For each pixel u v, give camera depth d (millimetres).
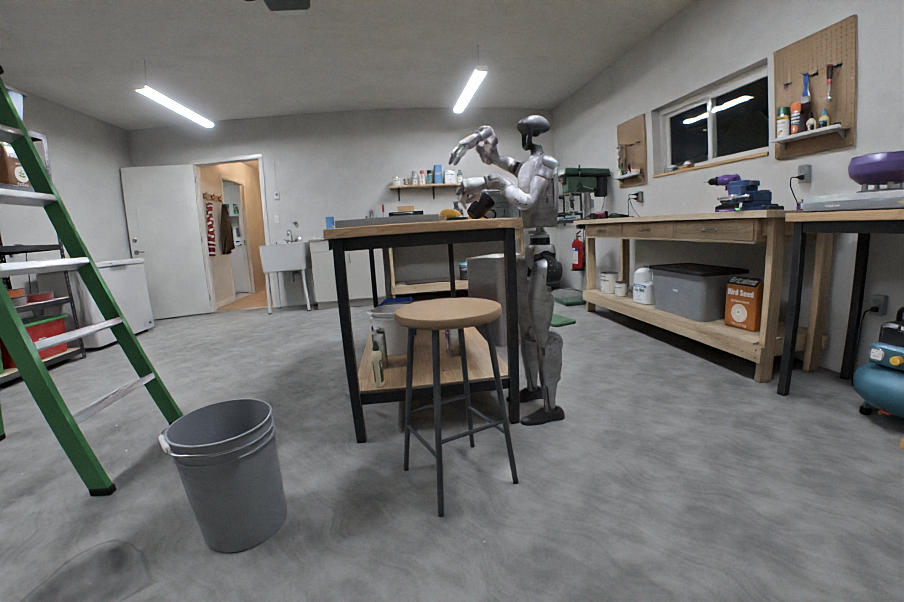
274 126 4631
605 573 821
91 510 1058
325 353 2791
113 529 982
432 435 1561
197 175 4594
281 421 1714
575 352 2503
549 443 1438
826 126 1640
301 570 873
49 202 1330
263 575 853
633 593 757
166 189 4370
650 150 3229
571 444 1416
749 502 979
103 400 1265
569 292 4838
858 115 1542
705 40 2401
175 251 4519
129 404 1907
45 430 1592
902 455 1059
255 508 941
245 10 2336
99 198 3807
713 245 2629
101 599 753
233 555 913
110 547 913
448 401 1341
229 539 911
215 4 2216
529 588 803
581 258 4705
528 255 1604
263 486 963
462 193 1457
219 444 860
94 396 2024
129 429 1617
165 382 2250
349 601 786
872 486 951
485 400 1875
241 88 3623
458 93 4202
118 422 1688
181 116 4130
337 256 1380
